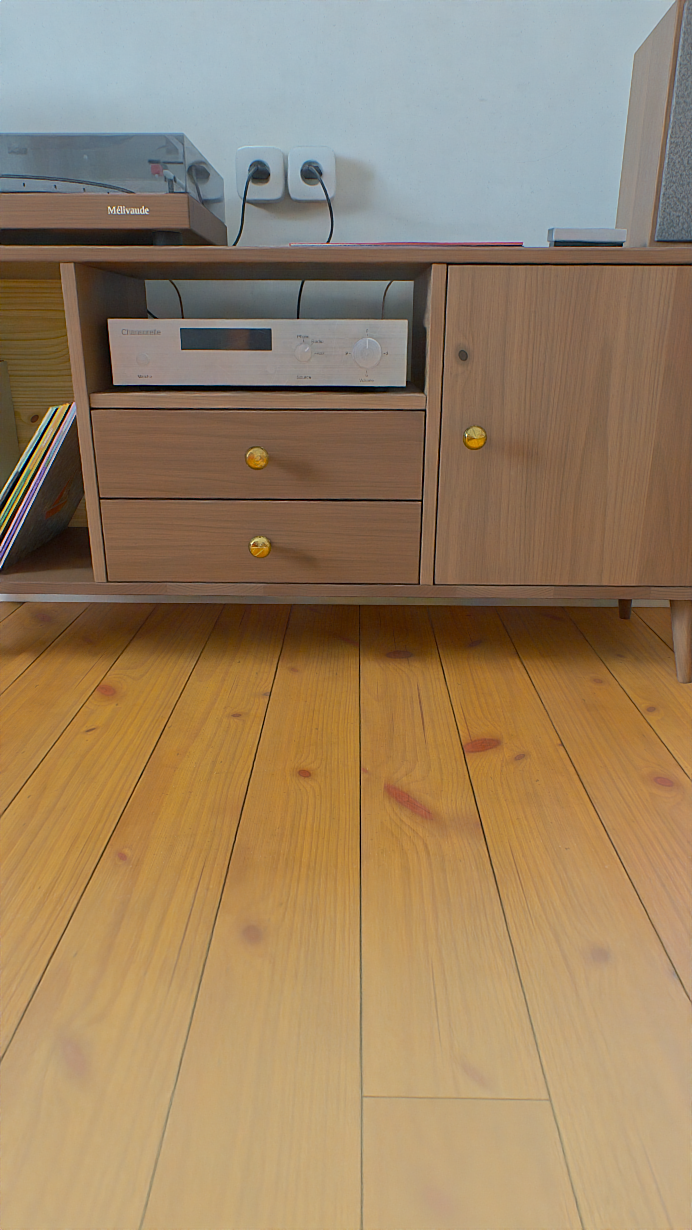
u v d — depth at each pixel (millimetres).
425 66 1323
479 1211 506
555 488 1146
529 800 952
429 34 1307
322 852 855
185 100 1345
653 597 1200
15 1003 661
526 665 1340
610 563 1183
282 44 1315
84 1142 548
